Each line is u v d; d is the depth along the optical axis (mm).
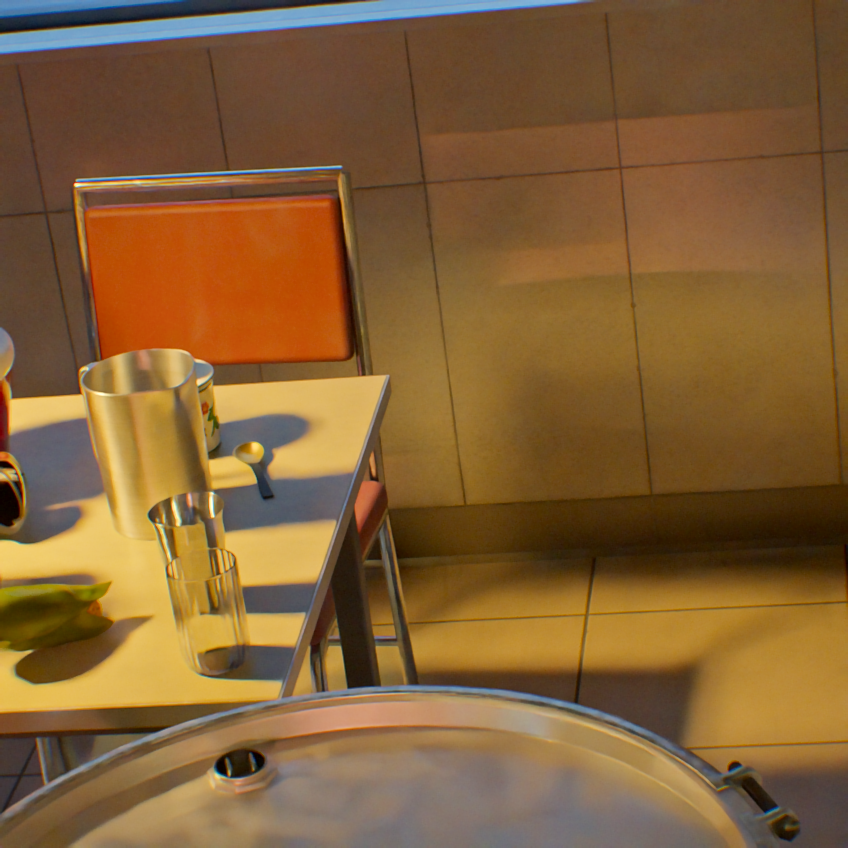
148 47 3717
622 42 3674
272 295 3245
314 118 3780
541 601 3909
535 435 3957
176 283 3270
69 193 3879
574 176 3769
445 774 1899
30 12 3860
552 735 1923
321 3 3783
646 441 3938
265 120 3791
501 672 3721
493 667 3738
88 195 3877
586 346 3883
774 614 3781
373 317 3905
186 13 3819
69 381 4016
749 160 3726
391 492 4030
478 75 3721
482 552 4056
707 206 3764
